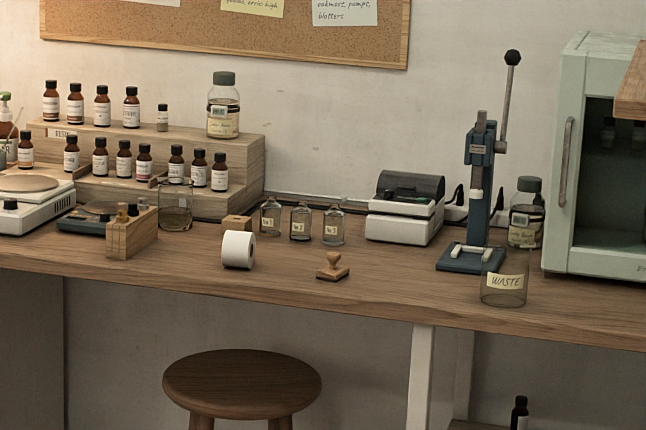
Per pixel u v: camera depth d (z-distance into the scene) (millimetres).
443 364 3076
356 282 2494
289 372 2829
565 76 2463
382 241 2757
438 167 2973
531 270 2613
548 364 3012
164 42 3056
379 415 3146
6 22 3158
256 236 2751
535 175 2921
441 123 2948
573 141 2487
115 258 2560
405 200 2747
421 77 2936
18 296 3020
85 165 2971
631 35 2717
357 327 3109
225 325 3194
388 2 2904
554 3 2827
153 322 3241
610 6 2799
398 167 2996
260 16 2984
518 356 3026
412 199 2758
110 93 3132
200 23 3023
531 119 2895
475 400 3076
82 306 3281
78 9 3091
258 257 2614
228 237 2520
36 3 3128
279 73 3016
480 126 2565
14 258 2568
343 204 3024
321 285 2467
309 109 3018
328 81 2992
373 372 3125
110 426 3339
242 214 2885
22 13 3143
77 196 2924
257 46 3002
